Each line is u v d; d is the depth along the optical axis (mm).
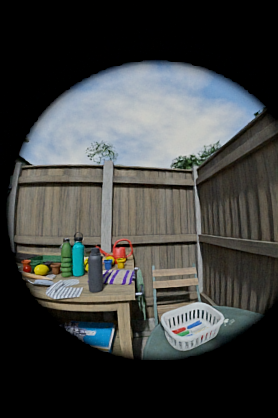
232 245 928
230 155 940
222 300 1048
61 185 1300
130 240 1324
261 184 733
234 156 900
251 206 811
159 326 531
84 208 1320
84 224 1304
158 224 1441
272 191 661
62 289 587
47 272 746
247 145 775
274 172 644
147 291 1334
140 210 1419
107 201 1314
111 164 1363
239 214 924
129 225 1376
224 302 1023
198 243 1438
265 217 709
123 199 1397
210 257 1284
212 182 1252
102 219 1286
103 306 589
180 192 1522
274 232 646
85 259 998
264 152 693
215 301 1141
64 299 530
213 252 1232
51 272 809
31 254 1075
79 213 1301
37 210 1220
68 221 1270
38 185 1253
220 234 1129
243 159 862
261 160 725
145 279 1343
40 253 1117
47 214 1239
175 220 1475
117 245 1337
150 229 1418
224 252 1074
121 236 1342
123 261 976
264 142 657
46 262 847
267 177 695
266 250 655
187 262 1451
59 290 571
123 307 601
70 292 568
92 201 1342
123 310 599
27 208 1204
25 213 1192
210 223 1287
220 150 1097
